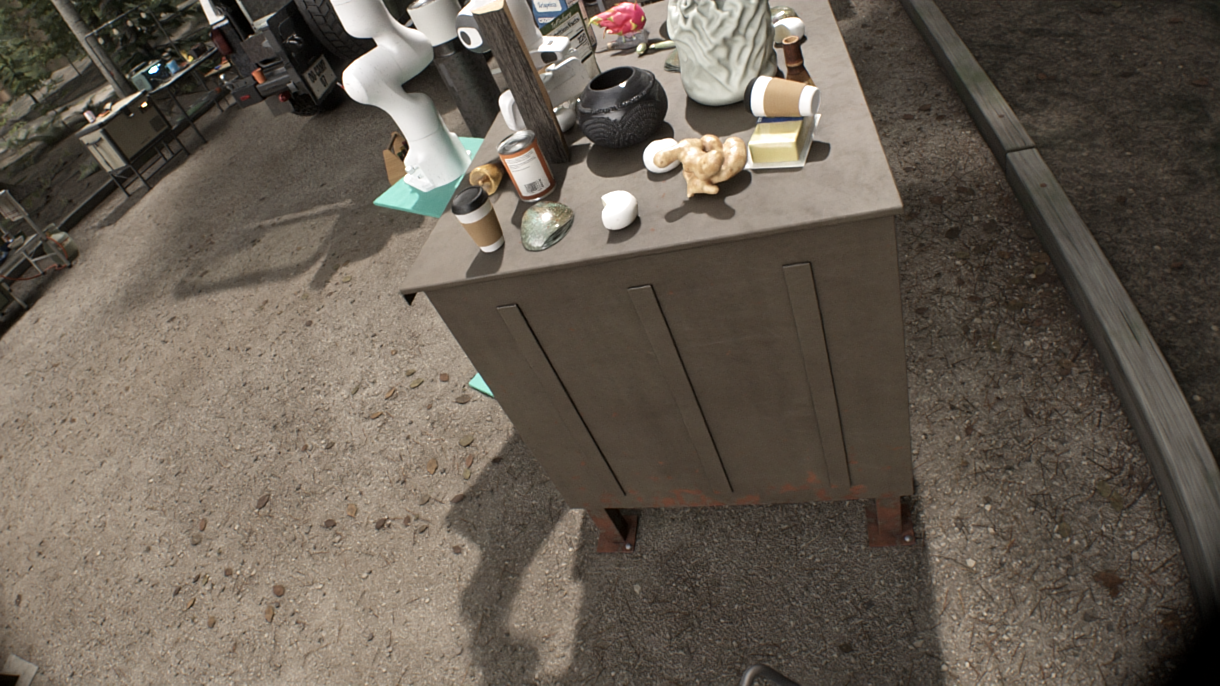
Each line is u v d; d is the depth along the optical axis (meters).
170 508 2.314
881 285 0.932
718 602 1.413
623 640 1.421
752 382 1.116
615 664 1.382
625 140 1.168
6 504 2.722
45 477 2.785
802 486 1.291
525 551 1.692
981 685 1.093
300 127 5.733
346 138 4.986
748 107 1.029
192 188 5.543
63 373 3.587
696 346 1.083
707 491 1.362
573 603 1.533
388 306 2.877
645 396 1.193
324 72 3.549
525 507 1.802
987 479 1.398
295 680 1.596
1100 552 1.179
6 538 2.511
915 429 1.564
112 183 6.706
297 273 3.463
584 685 1.369
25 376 3.782
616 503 1.461
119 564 2.161
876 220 0.864
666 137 1.196
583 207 1.107
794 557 1.433
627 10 1.628
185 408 2.819
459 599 1.643
